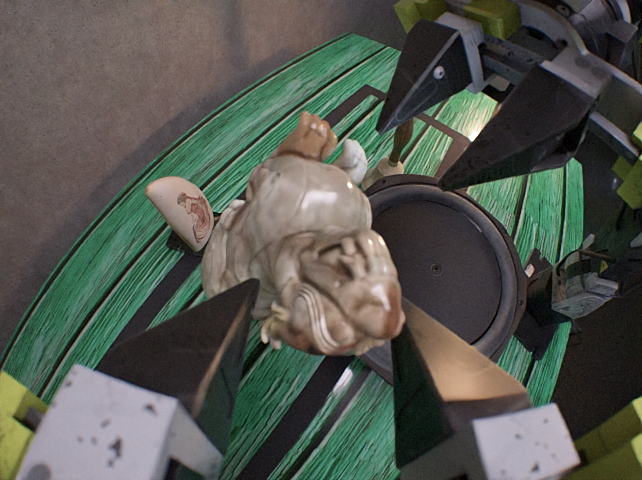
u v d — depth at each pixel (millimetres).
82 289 341
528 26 78
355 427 304
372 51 690
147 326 334
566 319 316
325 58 648
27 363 265
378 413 314
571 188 533
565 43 70
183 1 430
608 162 1883
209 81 673
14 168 310
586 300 259
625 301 1212
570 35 62
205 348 56
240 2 554
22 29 180
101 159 517
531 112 69
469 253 283
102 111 448
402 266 270
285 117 527
